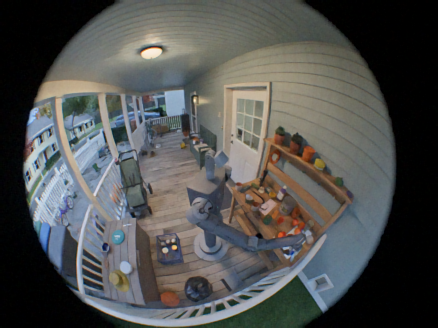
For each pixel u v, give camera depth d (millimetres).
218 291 892
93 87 965
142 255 1030
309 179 872
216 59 1515
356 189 357
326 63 317
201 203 648
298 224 839
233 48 1007
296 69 641
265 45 752
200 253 1380
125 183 1917
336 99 413
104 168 3382
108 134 1816
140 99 5115
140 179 2017
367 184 240
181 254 1381
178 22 405
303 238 477
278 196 1177
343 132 448
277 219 987
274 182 1331
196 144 3624
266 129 1310
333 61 237
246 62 1213
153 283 831
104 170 3265
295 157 868
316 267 576
